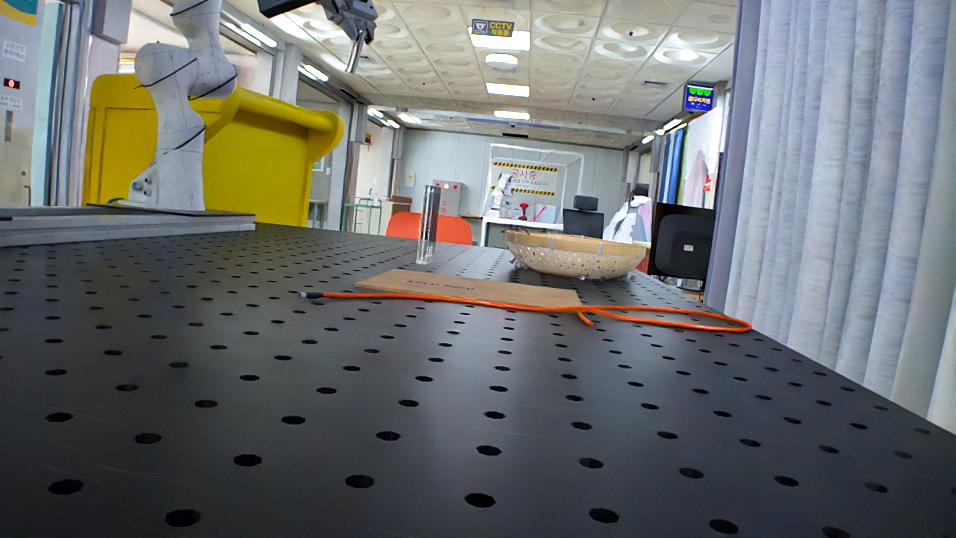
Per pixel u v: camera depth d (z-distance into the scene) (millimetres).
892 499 246
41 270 594
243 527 185
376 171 12804
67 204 3462
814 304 837
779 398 412
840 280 786
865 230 700
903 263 620
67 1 3249
